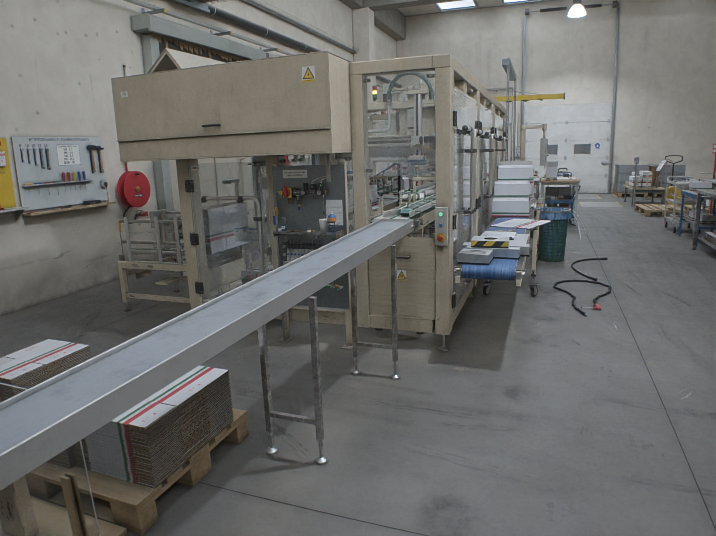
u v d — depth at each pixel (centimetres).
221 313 189.2
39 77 514.0
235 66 336.5
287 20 993.4
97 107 587.9
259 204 387.5
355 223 369.5
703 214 732.0
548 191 1021.4
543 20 1548.5
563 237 641.5
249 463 240.6
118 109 377.9
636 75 1492.8
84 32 562.4
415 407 290.0
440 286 357.6
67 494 173.4
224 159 960.2
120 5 608.5
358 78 345.6
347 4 1280.5
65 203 552.0
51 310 503.1
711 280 534.0
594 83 1538.2
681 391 293.3
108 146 607.3
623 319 423.1
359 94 347.8
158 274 650.6
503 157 681.4
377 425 271.9
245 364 358.2
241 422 258.5
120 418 201.1
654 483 212.9
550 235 641.7
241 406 297.2
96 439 205.8
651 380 309.7
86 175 576.6
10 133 488.5
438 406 290.1
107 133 604.6
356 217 368.3
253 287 219.0
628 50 1485.4
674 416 266.2
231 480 227.8
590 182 1597.3
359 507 207.8
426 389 311.7
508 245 347.5
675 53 1443.5
